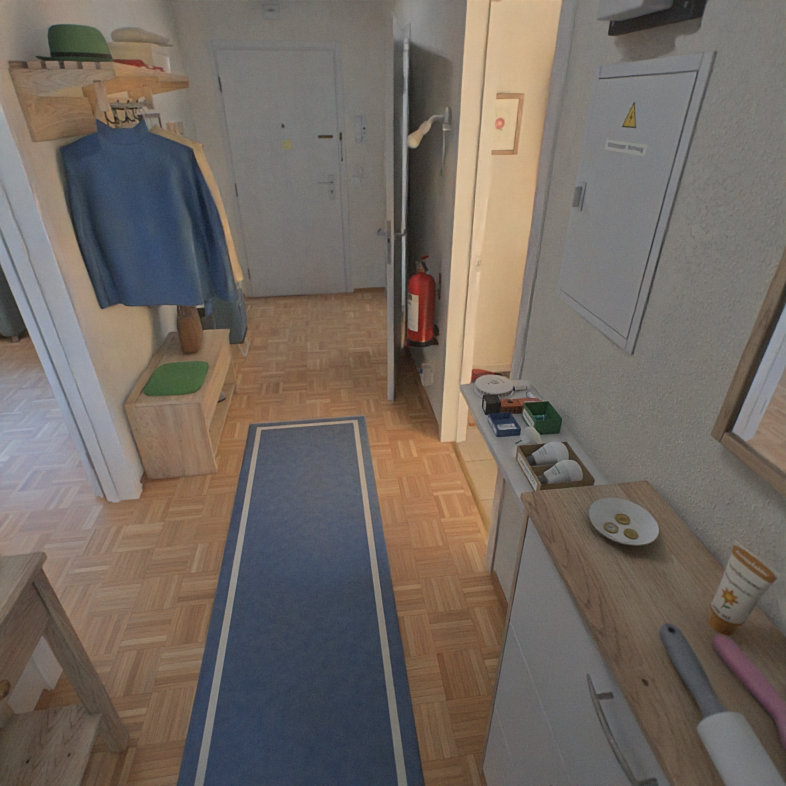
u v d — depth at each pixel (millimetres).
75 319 1975
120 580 2039
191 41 3906
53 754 1308
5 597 1039
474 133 2060
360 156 4472
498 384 1429
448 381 2648
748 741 523
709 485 817
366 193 4635
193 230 2140
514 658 1070
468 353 2565
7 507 2406
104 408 2185
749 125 696
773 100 658
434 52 2417
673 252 862
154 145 1941
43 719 1381
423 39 2630
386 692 1643
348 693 1640
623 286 1000
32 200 1750
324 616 1884
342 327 4299
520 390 1471
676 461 891
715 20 743
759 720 589
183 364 2625
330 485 2523
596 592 739
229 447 2813
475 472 2618
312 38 3998
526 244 3156
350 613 1894
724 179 744
